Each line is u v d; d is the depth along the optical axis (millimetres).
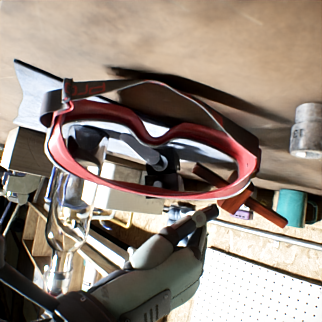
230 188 178
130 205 672
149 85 150
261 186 646
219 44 96
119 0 80
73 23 97
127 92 169
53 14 91
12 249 4025
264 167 354
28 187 925
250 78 117
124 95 176
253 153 156
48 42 115
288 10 69
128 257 875
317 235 598
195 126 210
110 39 106
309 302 542
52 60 136
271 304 610
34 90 192
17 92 212
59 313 117
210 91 142
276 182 499
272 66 102
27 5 86
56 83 168
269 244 689
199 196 191
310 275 583
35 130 437
